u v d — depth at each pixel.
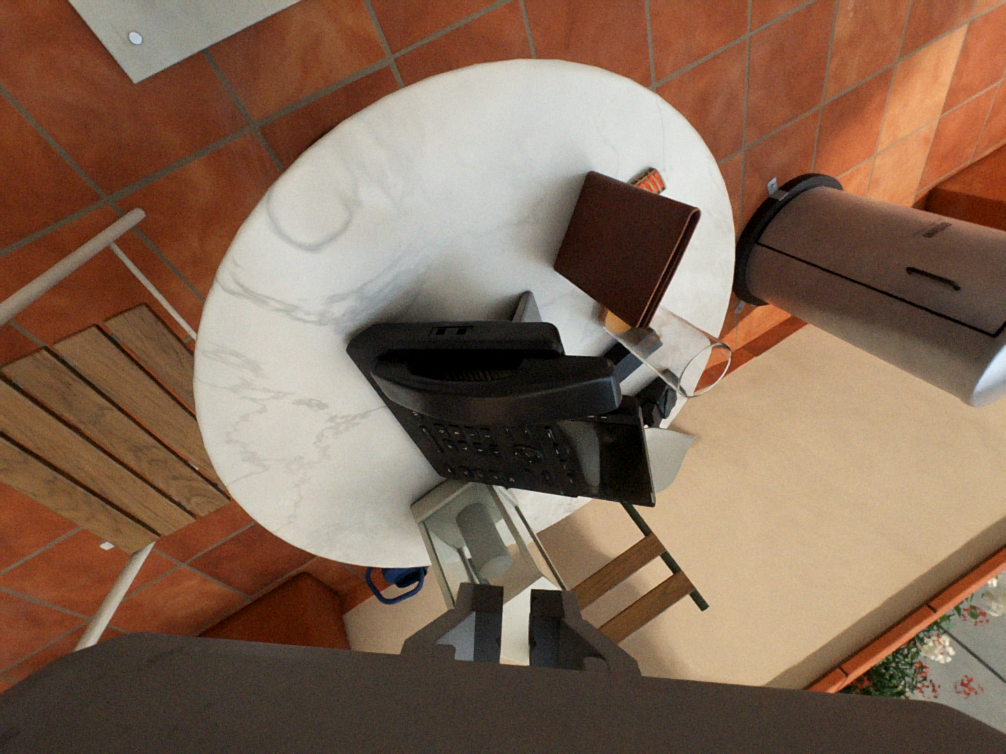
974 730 0.090
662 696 0.094
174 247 0.960
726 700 0.094
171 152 0.873
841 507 1.465
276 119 0.911
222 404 0.410
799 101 1.409
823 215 1.463
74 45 0.750
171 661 0.097
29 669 1.411
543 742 0.083
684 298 0.583
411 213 0.385
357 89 0.938
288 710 0.087
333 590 1.784
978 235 1.201
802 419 1.707
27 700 0.083
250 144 0.916
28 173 0.810
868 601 1.283
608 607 1.490
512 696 0.093
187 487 0.734
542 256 0.461
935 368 1.238
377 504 0.562
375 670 0.098
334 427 0.473
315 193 0.348
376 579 1.829
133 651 0.099
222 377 0.397
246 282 0.363
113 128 0.823
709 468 1.696
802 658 1.247
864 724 0.090
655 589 1.016
